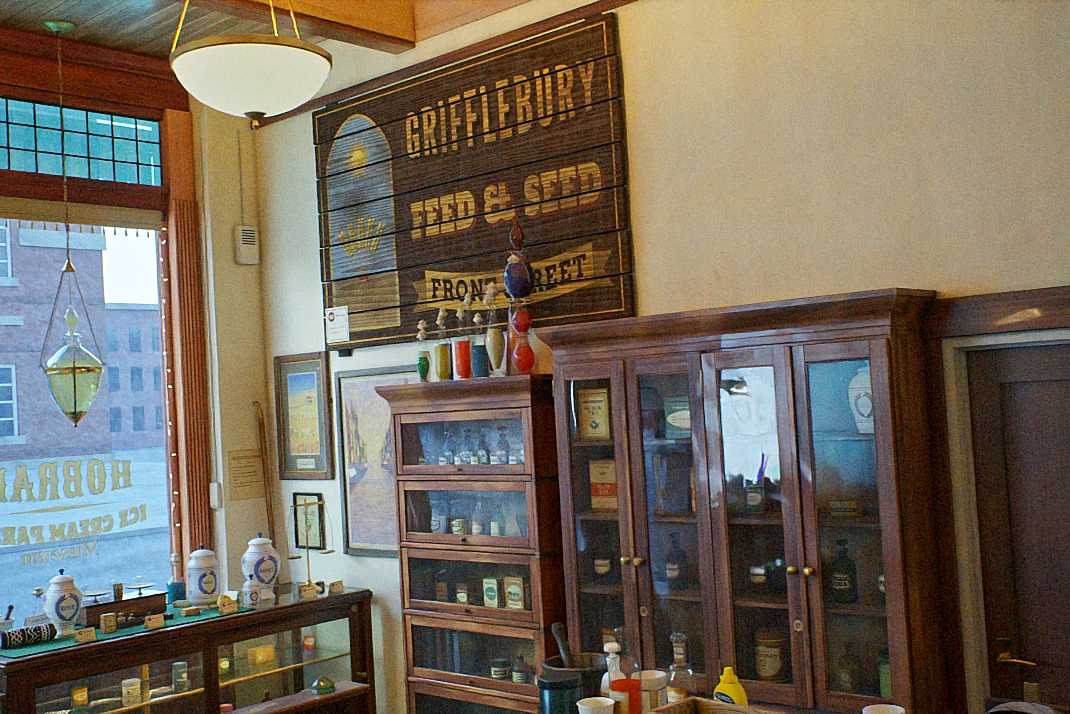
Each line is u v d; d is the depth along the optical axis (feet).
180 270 19.921
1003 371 12.345
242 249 20.281
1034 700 7.751
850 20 13.186
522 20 16.501
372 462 18.706
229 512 19.901
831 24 13.342
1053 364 12.007
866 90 13.067
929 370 12.549
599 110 15.401
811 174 13.529
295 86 10.530
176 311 19.860
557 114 15.960
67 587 15.725
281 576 20.402
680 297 14.761
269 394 20.582
